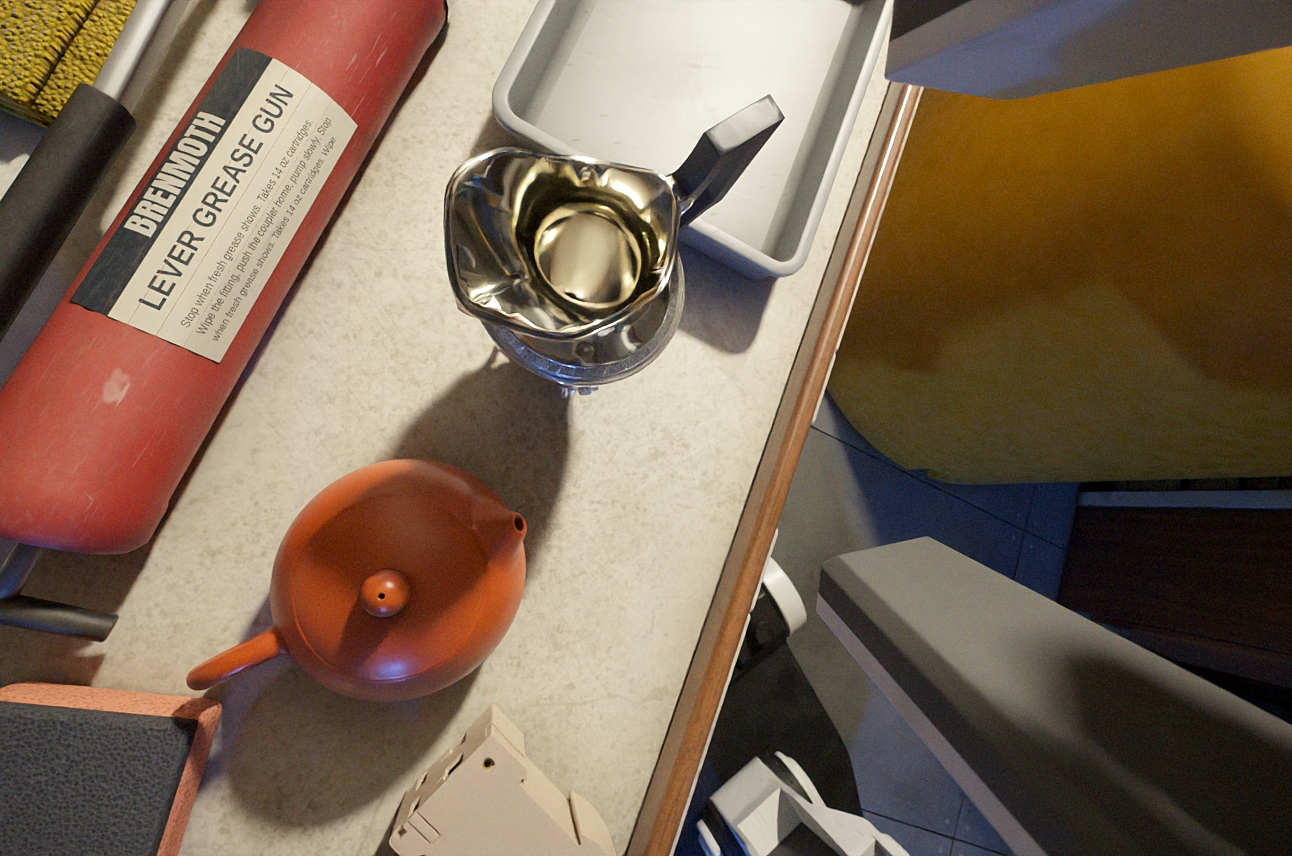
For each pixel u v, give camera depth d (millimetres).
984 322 922
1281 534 1148
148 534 212
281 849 231
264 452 245
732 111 326
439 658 200
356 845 239
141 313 192
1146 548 1369
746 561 278
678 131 315
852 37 352
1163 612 1282
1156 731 51
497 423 274
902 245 1035
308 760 237
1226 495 1258
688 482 298
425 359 268
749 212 322
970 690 55
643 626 283
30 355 187
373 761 244
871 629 68
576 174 178
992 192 846
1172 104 622
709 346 310
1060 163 745
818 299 327
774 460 293
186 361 202
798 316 329
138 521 203
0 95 218
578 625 274
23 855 187
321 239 261
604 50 308
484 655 220
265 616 238
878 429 1328
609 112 304
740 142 172
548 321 148
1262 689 1427
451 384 270
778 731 1081
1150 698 55
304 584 189
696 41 325
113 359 189
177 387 202
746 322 319
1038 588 1512
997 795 51
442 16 262
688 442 301
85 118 195
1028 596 70
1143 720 52
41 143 191
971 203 883
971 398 1038
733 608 272
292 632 192
